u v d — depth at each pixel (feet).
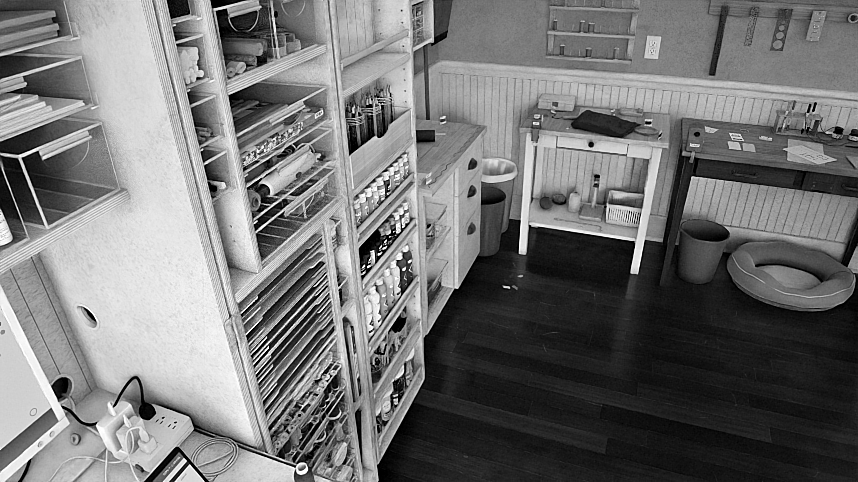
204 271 3.135
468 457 6.696
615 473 6.417
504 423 7.122
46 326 3.875
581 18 9.447
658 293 9.354
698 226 9.717
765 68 8.757
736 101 9.153
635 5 8.993
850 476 6.185
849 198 9.179
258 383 3.846
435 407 7.394
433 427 7.108
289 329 4.084
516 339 8.497
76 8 2.561
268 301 3.857
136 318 3.647
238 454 3.820
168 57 2.610
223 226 3.470
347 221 4.587
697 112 9.470
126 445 3.595
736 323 8.610
